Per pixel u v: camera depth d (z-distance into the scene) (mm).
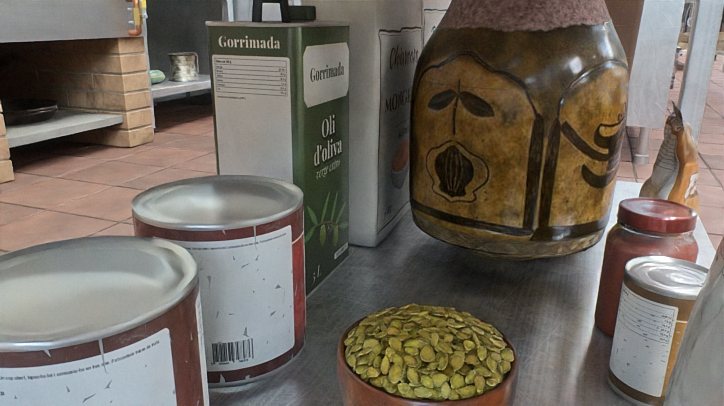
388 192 842
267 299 506
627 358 495
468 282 720
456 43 691
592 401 500
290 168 621
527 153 665
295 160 617
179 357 357
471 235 720
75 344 306
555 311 652
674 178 645
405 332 439
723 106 3560
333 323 622
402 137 866
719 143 2512
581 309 657
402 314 474
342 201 742
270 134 617
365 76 750
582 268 764
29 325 321
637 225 557
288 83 593
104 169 1997
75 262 402
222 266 478
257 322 506
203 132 2627
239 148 636
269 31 584
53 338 309
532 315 643
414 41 877
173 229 469
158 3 3103
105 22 2088
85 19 2005
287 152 616
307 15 675
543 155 664
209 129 2696
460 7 709
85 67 2270
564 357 564
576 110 654
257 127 620
